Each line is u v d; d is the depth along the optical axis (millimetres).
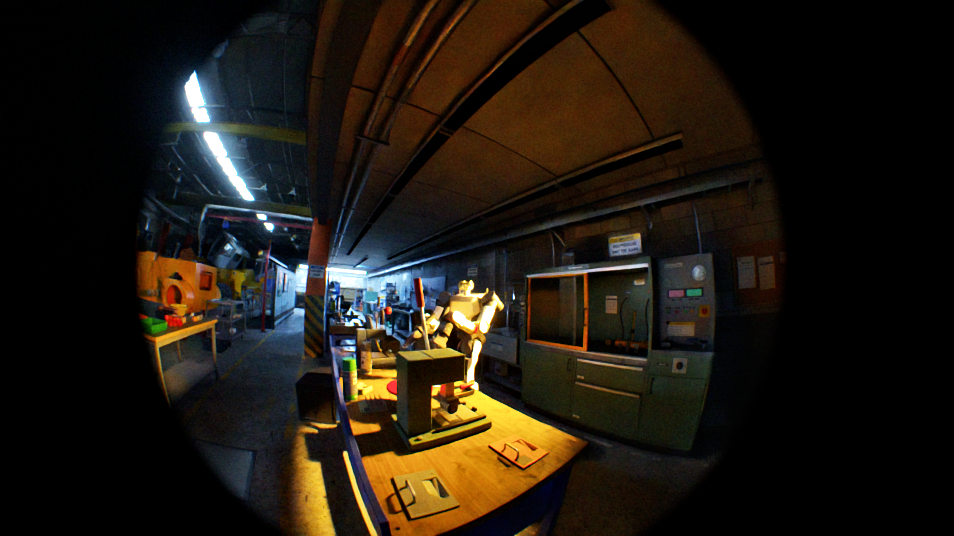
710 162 1458
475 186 2970
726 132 1041
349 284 15065
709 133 1181
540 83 1286
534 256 3597
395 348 1824
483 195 3239
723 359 1242
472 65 1190
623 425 1478
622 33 727
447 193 3210
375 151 1959
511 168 2476
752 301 1058
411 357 710
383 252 7988
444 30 840
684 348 1284
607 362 1761
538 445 619
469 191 3127
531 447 608
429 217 4272
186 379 1194
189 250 6772
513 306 3707
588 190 2811
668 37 586
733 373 1096
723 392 1132
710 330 1200
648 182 2135
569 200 3111
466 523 312
